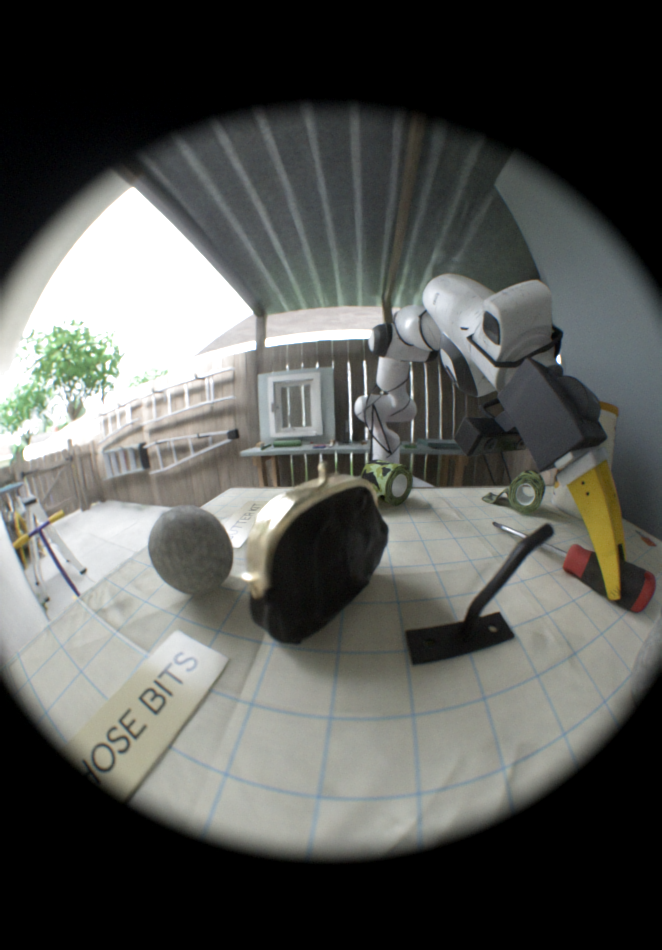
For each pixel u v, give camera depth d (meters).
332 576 0.107
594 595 0.068
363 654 0.094
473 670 0.068
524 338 0.106
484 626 0.091
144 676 0.055
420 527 0.232
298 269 1.211
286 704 0.064
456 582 0.140
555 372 0.103
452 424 1.931
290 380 1.790
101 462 2.540
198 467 2.330
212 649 0.089
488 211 0.332
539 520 0.205
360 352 1.840
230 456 2.243
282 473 2.237
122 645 0.067
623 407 0.130
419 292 1.442
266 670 0.082
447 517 0.250
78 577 0.917
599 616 0.050
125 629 0.080
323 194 0.472
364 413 0.816
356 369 1.891
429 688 0.066
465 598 0.122
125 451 2.400
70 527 1.651
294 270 1.219
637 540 0.079
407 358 0.561
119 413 2.241
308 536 0.097
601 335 0.128
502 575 0.074
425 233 0.707
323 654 0.095
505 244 0.527
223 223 0.577
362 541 0.127
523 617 0.088
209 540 0.122
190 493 2.432
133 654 0.066
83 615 0.071
